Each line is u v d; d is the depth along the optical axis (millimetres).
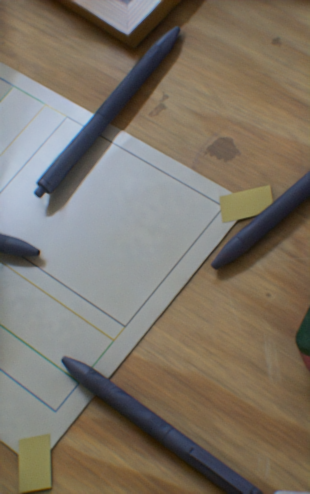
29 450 643
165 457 621
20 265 706
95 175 723
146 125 733
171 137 723
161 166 713
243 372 632
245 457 608
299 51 727
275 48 734
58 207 719
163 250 683
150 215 697
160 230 690
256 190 685
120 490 619
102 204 711
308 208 671
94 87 760
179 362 646
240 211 681
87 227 706
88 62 772
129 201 707
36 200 727
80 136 724
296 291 647
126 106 745
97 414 644
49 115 757
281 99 713
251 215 677
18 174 741
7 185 739
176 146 718
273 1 753
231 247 660
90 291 683
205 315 655
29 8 811
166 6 764
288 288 649
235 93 725
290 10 745
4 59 794
